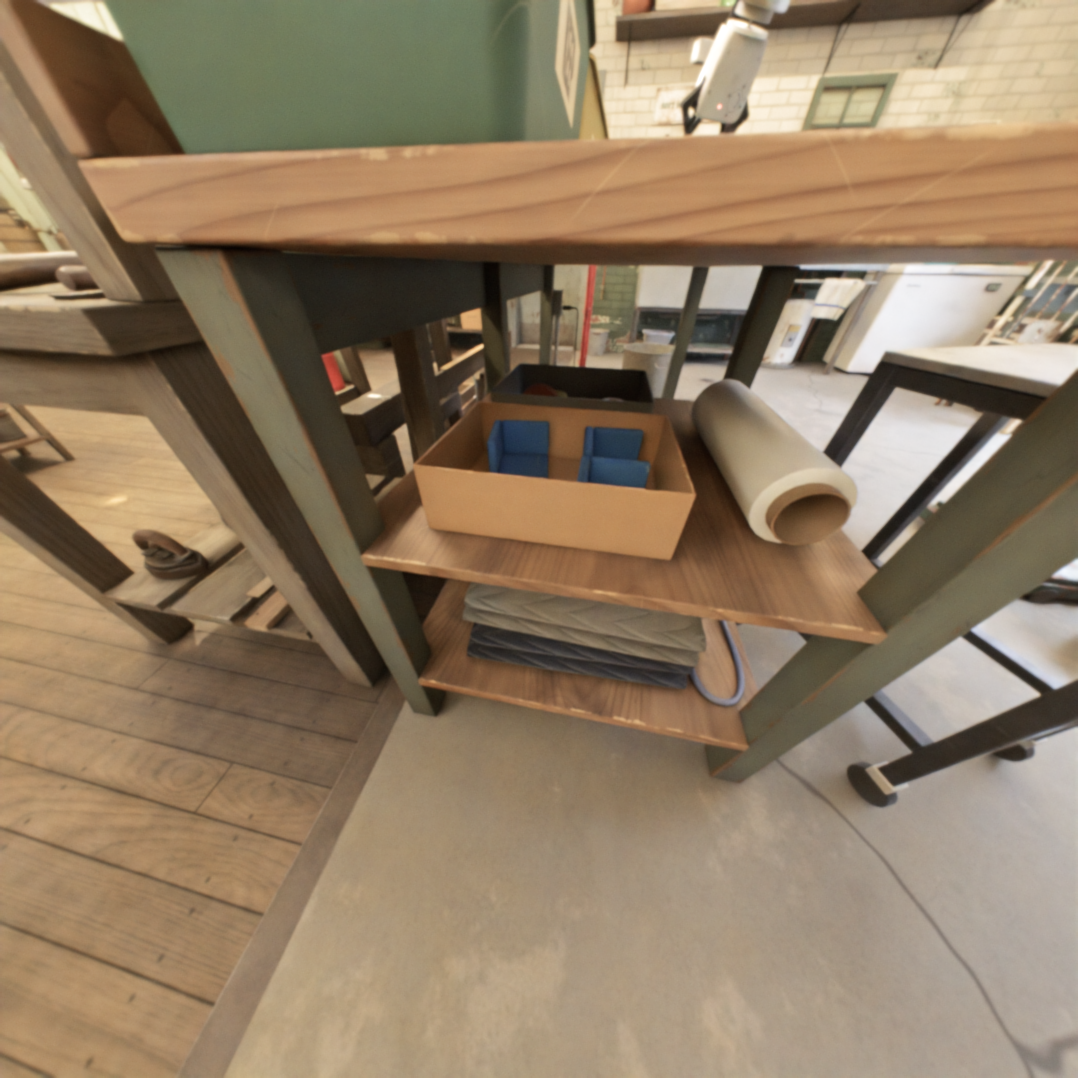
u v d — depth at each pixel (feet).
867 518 4.555
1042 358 1.579
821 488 1.233
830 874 1.861
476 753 2.304
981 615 0.993
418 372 2.779
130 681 2.671
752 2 1.759
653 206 0.559
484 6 0.513
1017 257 0.792
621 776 2.209
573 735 2.400
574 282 12.696
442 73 0.564
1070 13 7.437
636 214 0.569
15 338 1.016
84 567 2.362
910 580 1.056
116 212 0.717
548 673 2.133
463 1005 1.518
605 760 2.280
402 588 1.746
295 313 0.954
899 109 8.622
